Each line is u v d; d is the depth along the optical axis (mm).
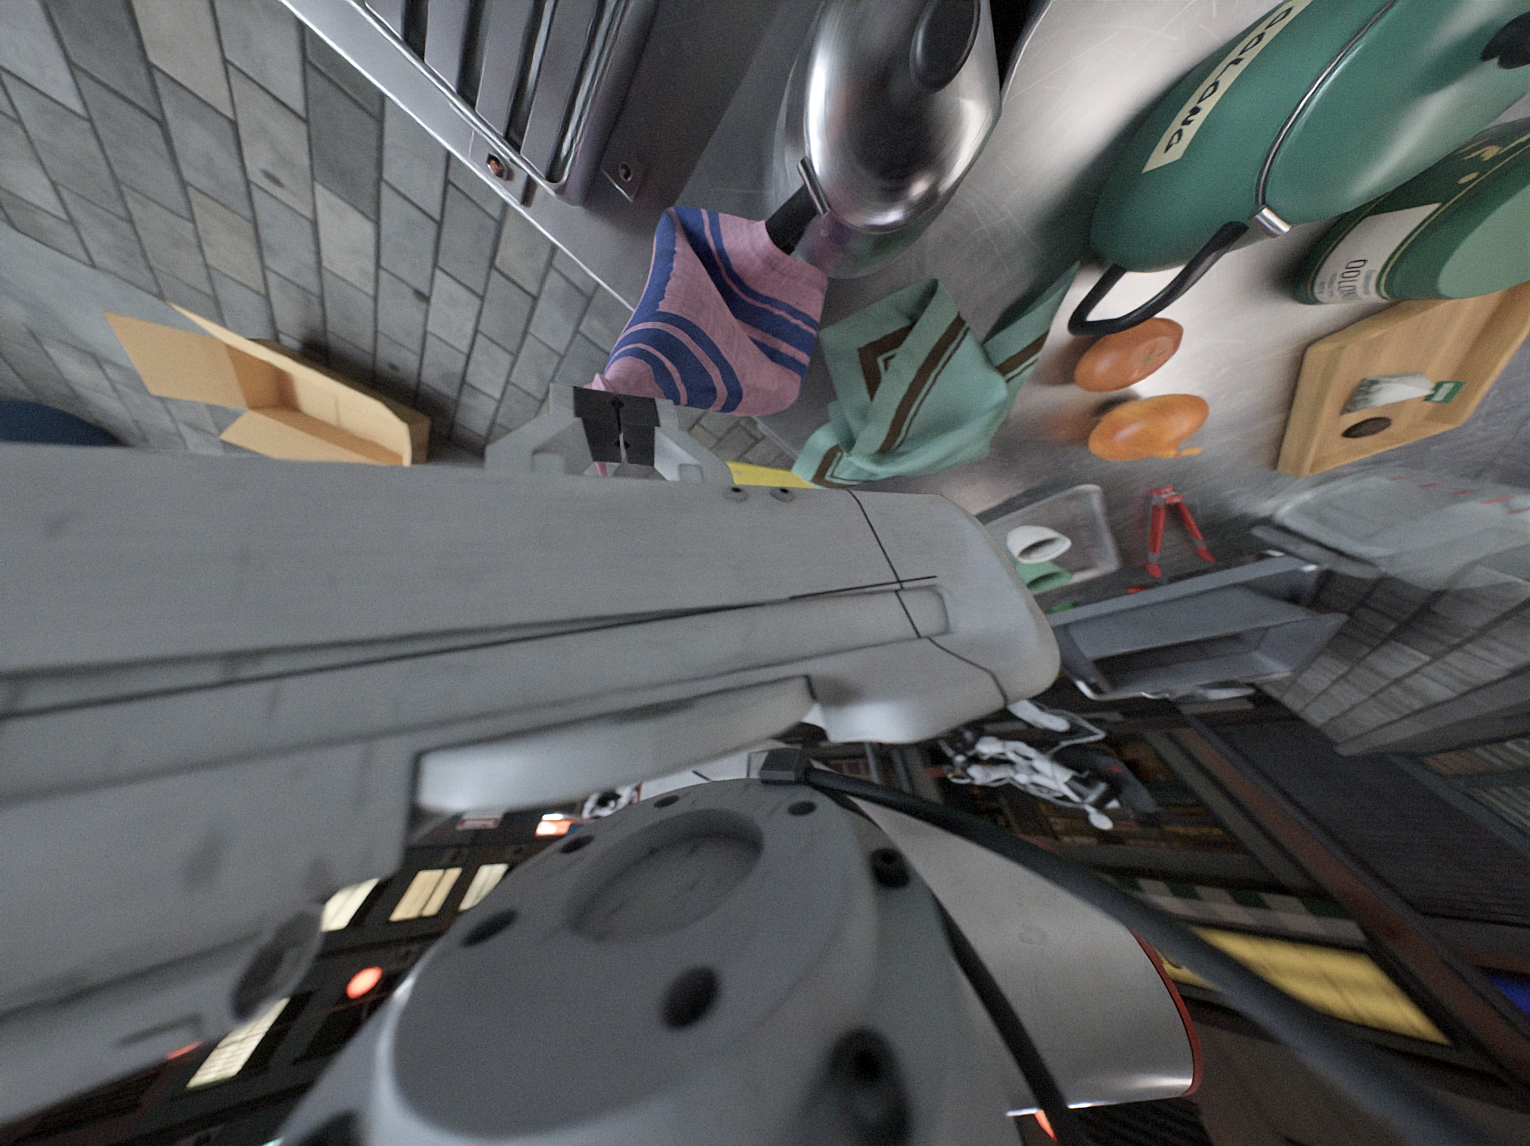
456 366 963
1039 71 180
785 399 247
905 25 120
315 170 661
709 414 1073
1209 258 183
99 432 1145
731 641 56
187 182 678
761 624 60
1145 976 105
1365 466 387
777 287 211
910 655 62
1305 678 1126
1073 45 174
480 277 795
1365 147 141
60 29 541
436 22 158
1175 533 488
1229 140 158
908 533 81
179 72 572
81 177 673
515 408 1066
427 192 683
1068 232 231
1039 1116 3404
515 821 5487
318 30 174
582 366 958
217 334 804
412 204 699
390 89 188
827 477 406
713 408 156
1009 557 541
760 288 206
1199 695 928
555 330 884
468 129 199
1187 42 173
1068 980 102
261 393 988
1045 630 72
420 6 166
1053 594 638
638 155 206
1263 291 256
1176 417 285
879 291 260
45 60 564
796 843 50
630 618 52
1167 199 184
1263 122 149
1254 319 271
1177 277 191
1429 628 644
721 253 192
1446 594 576
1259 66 148
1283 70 142
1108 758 1472
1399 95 131
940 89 124
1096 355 273
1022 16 131
